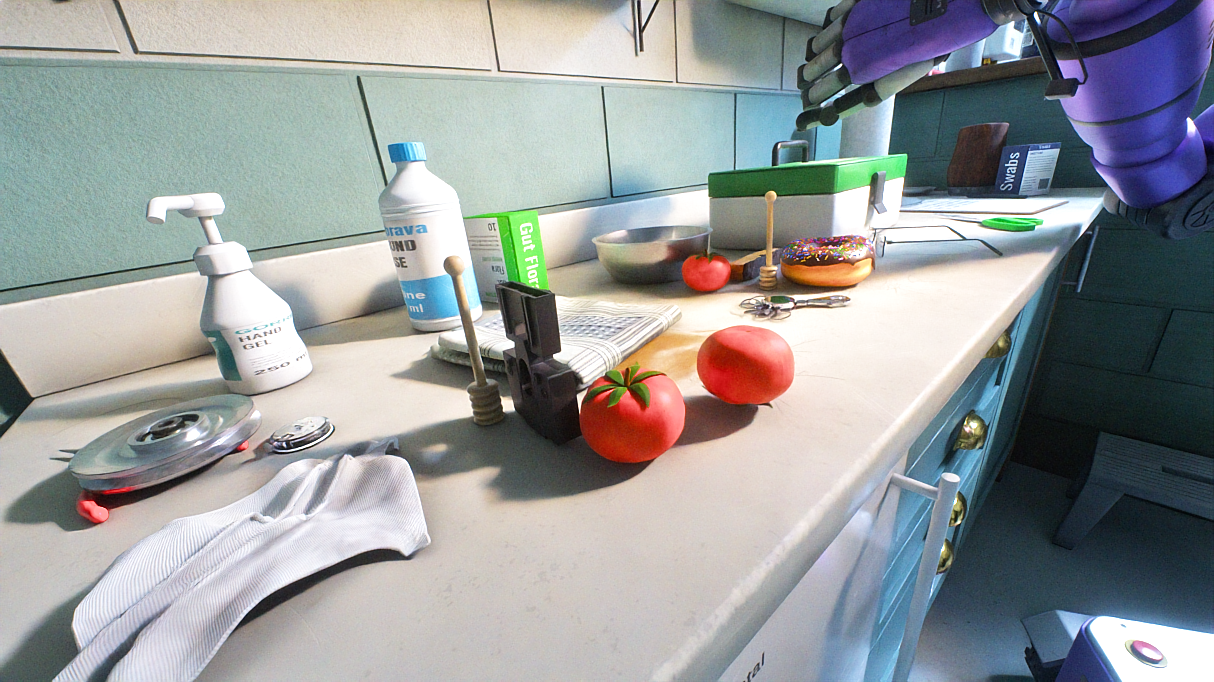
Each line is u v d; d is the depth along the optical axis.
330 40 0.527
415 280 0.477
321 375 0.411
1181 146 0.583
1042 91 1.219
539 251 0.573
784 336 0.396
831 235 0.674
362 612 0.172
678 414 0.233
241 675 0.152
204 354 0.503
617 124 0.830
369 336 0.511
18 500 0.264
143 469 0.246
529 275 0.565
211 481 0.265
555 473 0.243
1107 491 1.125
